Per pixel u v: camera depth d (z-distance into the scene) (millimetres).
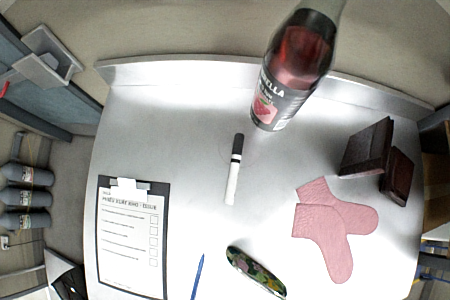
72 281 599
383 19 150
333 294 253
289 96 184
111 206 298
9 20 110
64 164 1220
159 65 297
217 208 304
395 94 276
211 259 281
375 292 242
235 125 341
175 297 259
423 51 160
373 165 217
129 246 280
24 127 894
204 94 357
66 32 204
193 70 311
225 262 279
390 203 297
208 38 259
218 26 233
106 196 303
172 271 273
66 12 163
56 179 1184
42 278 849
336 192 308
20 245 726
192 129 339
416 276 886
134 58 290
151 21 220
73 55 269
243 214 301
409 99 275
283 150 329
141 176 317
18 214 730
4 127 689
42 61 197
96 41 245
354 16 167
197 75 326
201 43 271
